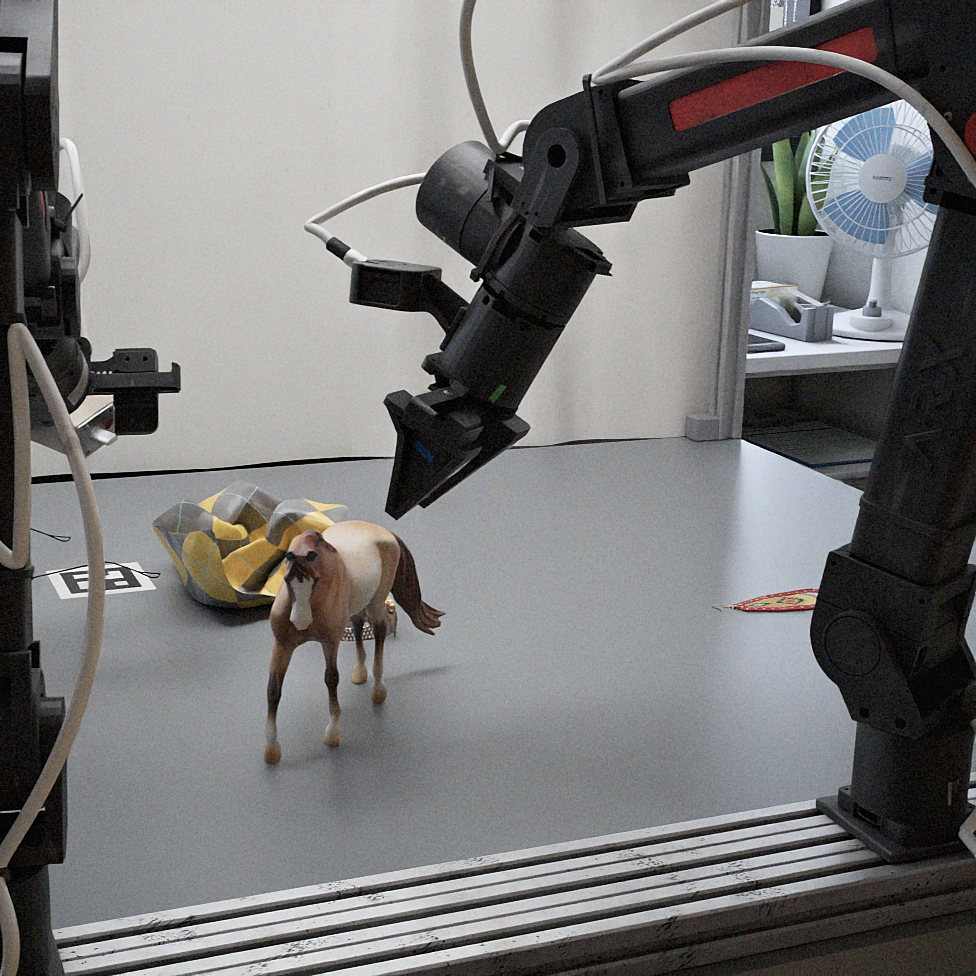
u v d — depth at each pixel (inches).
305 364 68.37
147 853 35.52
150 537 57.98
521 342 38.11
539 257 37.34
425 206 39.02
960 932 33.36
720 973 31.46
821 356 102.97
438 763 40.34
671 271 72.94
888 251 107.75
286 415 68.59
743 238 72.73
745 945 31.91
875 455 32.80
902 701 32.70
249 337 67.01
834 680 34.06
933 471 31.98
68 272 36.86
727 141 33.65
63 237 39.71
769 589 54.08
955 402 31.42
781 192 117.56
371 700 44.10
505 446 40.85
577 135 35.76
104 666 46.00
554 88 69.13
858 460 111.16
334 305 68.12
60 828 26.88
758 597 53.03
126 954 29.37
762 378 126.13
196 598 51.03
